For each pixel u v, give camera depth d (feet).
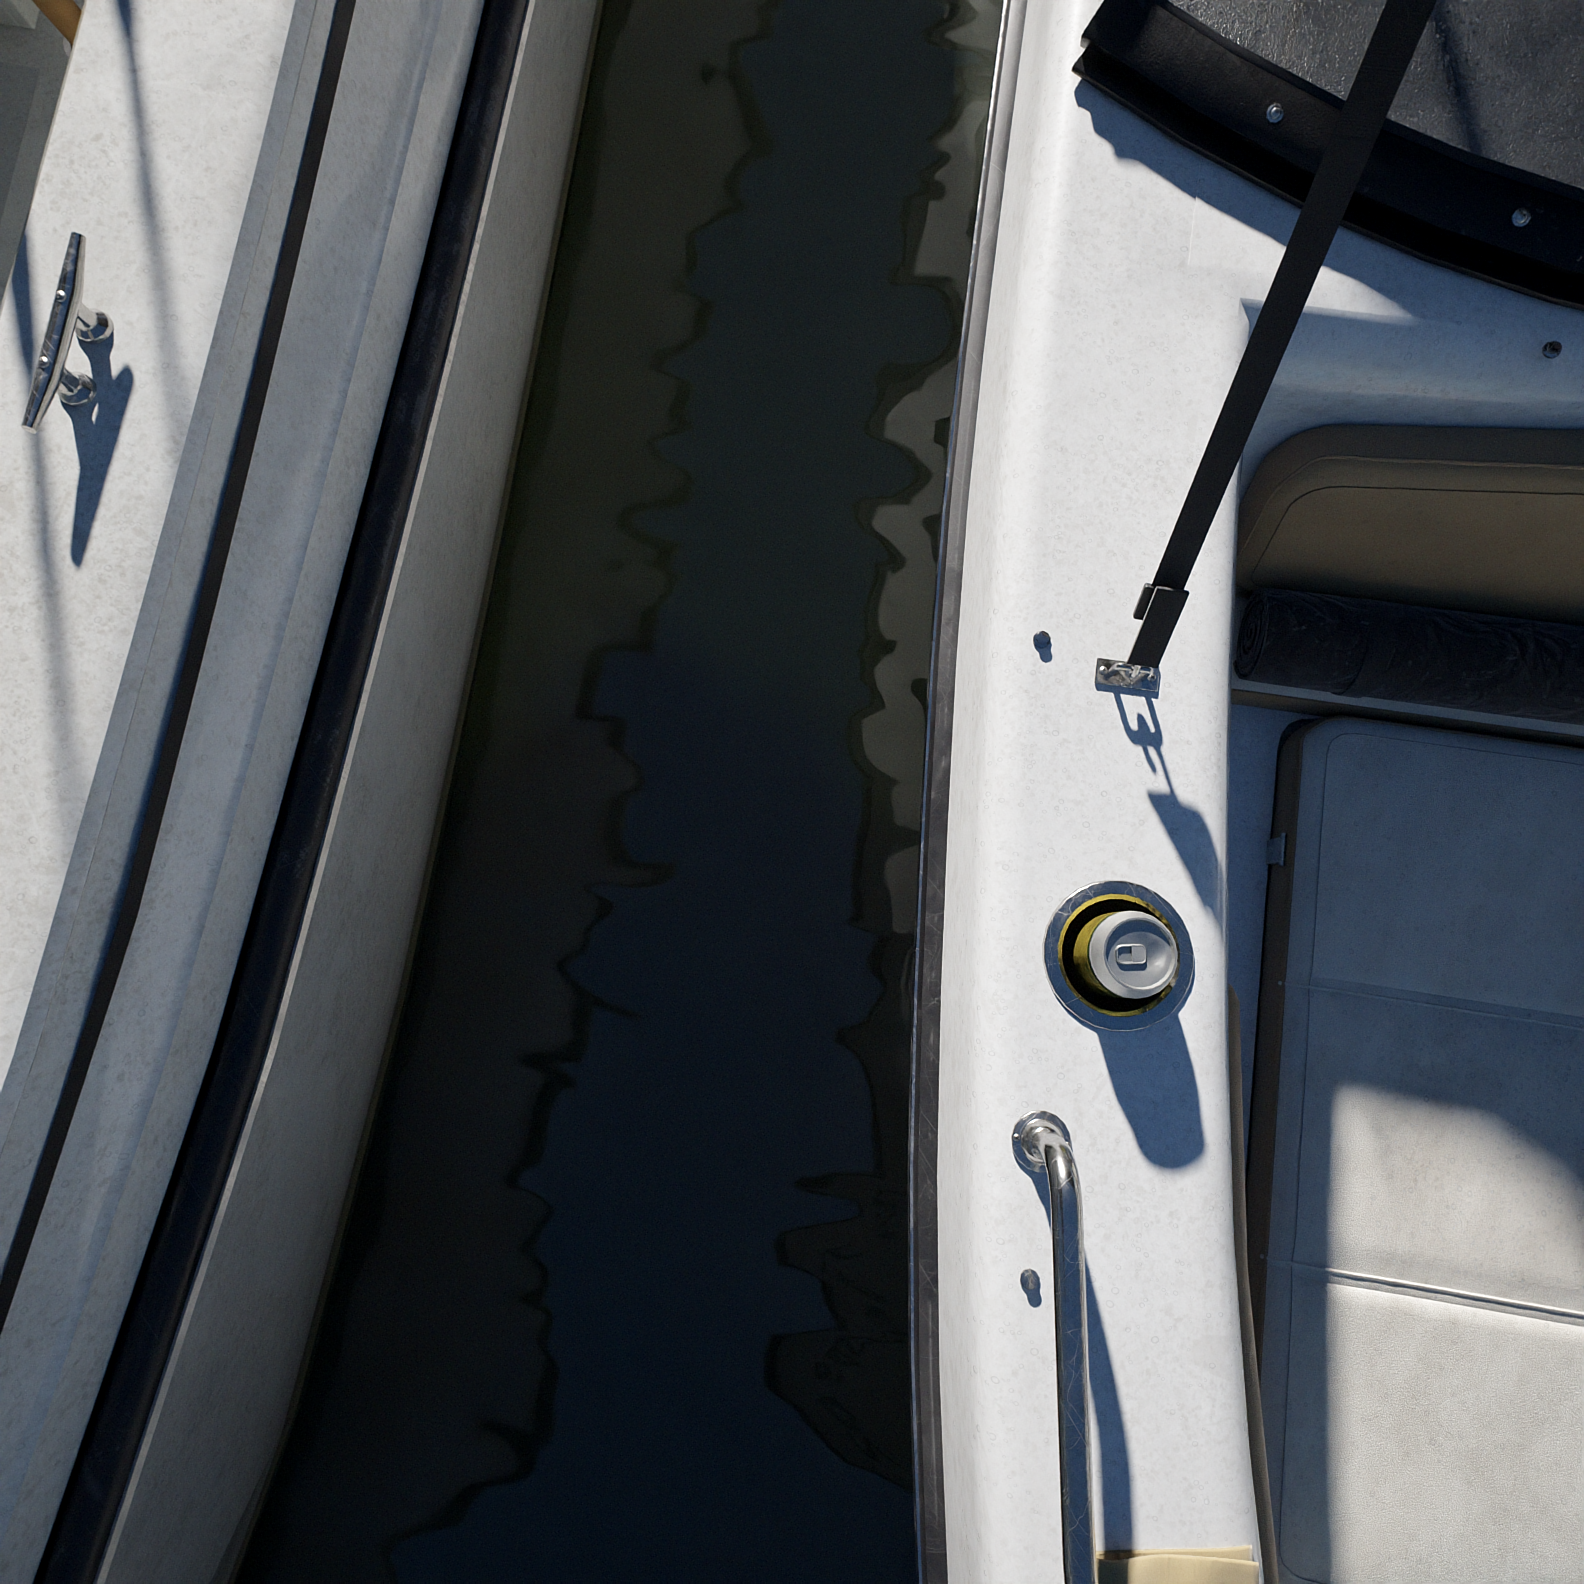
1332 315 3.202
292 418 3.079
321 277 3.140
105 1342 2.829
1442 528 3.508
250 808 3.048
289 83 2.946
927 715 3.353
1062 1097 2.821
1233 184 3.245
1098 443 3.121
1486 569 3.652
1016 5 3.687
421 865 5.231
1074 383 3.150
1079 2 3.350
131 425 2.716
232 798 2.988
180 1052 2.902
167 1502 3.419
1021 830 2.937
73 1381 2.749
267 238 2.936
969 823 3.081
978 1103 2.867
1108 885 2.899
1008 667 3.029
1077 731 2.982
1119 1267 2.755
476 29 3.763
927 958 3.182
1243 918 4.056
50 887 2.525
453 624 4.564
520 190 4.512
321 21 3.062
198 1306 3.285
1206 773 2.970
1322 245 2.246
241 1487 4.182
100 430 2.712
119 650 2.627
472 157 3.668
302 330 3.086
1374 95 2.081
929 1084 3.119
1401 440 3.358
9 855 2.527
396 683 3.942
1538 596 3.731
